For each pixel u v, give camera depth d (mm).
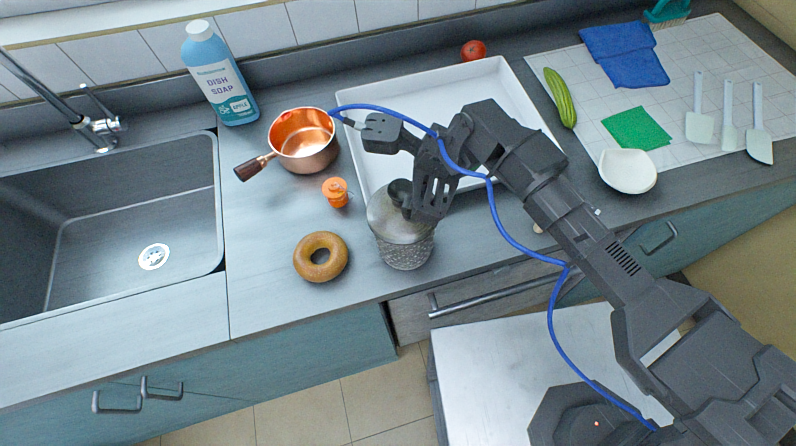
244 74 911
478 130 400
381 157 838
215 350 704
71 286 914
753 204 936
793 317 1166
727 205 875
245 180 746
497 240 739
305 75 963
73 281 920
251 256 734
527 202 383
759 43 996
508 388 697
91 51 788
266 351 805
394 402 1416
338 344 931
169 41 813
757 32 1017
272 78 943
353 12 874
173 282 711
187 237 971
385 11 894
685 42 1006
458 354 728
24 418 712
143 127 903
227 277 714
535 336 741
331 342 895
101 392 718
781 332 1213
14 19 781
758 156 812
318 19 865
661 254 1139
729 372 304
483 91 930
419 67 982
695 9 1073
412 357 1492
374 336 967
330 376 1274
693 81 935
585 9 1038
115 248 961
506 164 397
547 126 876
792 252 1118
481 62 936
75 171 879
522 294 1244
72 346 660
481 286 1014
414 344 1516
